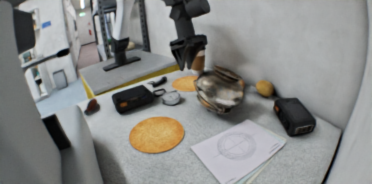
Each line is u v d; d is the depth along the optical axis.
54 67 3.120
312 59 0.307
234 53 0.542
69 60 3.296
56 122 0.162
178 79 0.594
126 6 0.610
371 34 0.111
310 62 0.315
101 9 0.902
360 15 0.143
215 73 0.361
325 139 0.247
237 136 0.312
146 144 0.318
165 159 0.284
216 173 0.241
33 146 0.097
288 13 0.321
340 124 0.262
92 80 0.654
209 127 0.354
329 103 0.288
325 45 0.262
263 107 0.394
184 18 0.471
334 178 0.128
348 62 0.216
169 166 0.268
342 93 0.248
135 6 1.204
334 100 0.273
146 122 0.384
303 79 0.347
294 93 0.383
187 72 0.656
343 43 0.215
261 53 0.446
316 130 0.279
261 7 0.385
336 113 0.271
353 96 0.218
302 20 0.295
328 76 0.277
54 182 0.106
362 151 0.071
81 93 2.811
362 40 0.162
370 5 0.081
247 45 0.482
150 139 0.330
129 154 0.298
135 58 0.848
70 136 0.206
